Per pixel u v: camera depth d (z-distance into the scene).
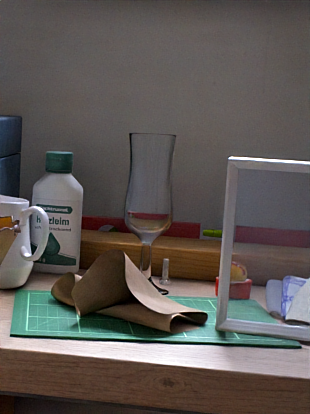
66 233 1.072
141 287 0.867
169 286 1.045
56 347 0.778
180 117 1.277
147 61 1.274
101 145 1.305
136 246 1.098
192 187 1.289
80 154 1.312
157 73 1.274
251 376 0.732
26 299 0.936
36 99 1.312
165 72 1.272
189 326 0.850
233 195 0.830
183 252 1.085
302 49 1.232
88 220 1.223
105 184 1.312
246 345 0.808
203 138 1.276
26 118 1.319
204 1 1.247
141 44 1.272
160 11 1.260
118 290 0.887
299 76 1.239
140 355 0.766
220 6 1.244
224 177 1.279
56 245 1.075
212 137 1.273
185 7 1.253
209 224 1.293
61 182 1.065
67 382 0.763
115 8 1.271
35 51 1.302
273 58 1.241
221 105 1.264
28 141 1.324
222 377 0.737
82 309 0.860
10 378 0.772
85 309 0.862
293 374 0.733
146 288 0.877
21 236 0.983
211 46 1.254
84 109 1.301
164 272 1.053
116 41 1.278
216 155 1.276
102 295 0.871
